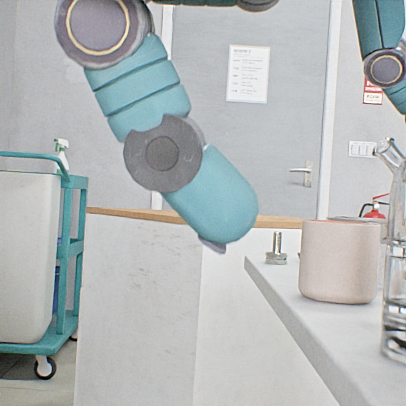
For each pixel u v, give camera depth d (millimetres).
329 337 519
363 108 3996
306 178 3996
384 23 528
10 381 3003
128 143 271
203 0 303
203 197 274
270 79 3989
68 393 2882
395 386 389
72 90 3975
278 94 3991
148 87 267
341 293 686
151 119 268
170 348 1990
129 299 2159
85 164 3982
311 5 3985
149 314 2075
